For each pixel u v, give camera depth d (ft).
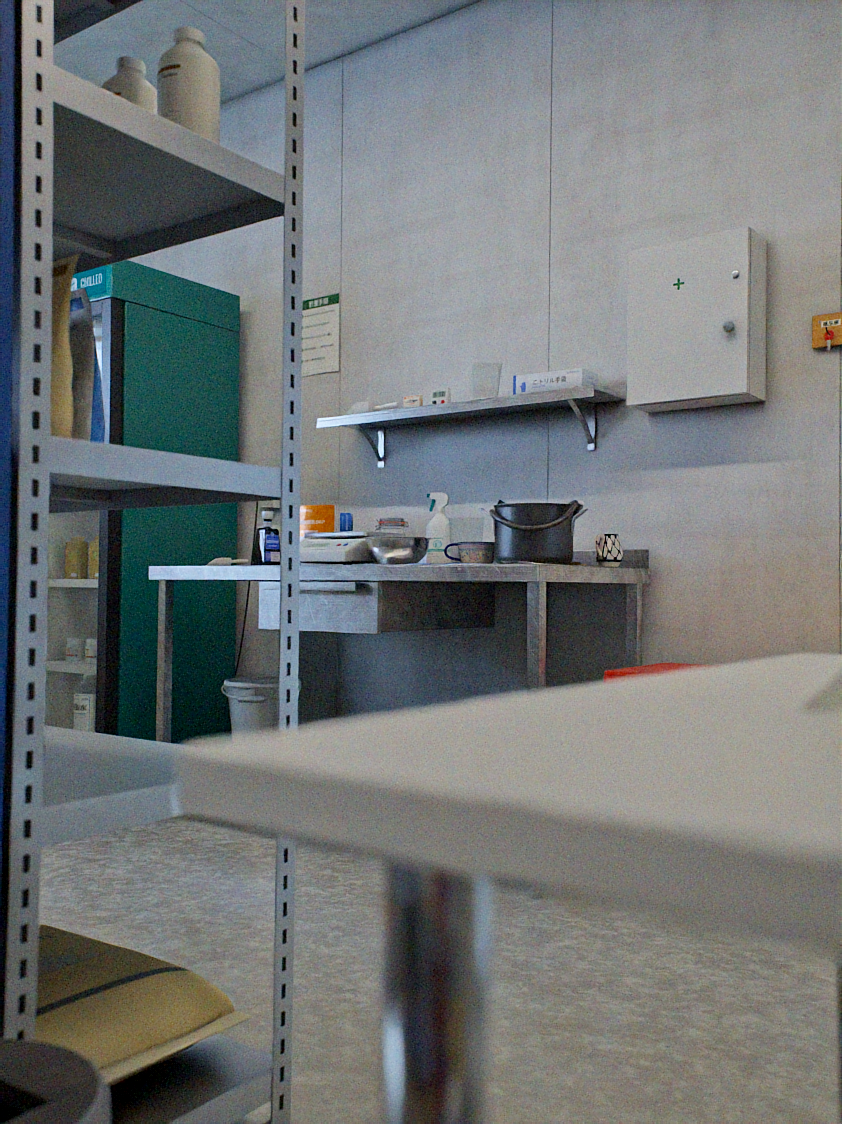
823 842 0.814
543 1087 5.478
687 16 10.576
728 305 9.692
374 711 12.769
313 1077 5.562
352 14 12.407
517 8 11.793
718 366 9.731
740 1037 6.124
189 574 11.248
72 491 5.744
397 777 1.065
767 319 9.993
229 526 13.869
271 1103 5.083
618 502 10.872
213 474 4.647
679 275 9.988
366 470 12.948
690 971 7.146
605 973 7.081
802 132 9.855
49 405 3.975
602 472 10.992
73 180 5.078
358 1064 5.713
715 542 10.236
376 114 12.997
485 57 12.035
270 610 10.528
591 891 0.917
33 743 3.910
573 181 11.299
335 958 7.305
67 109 4.331
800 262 9.825
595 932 7.911
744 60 10.210
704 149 10.423
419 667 12.372
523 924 8.073
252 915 8.236
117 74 5.294
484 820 0.986
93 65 13.714
